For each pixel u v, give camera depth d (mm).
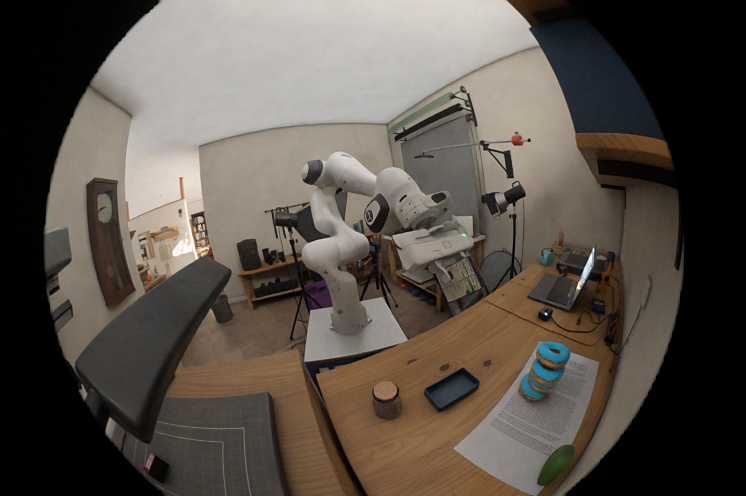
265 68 1099
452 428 278
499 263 1816
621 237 544
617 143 64
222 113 1557
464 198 1989
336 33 865
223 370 353
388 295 2487
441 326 664
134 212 3358
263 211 2700
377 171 3281
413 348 583
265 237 2774
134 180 1743
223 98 1288
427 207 406
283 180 2734
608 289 426
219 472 82
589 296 476
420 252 360
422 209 406
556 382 209
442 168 2171
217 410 209
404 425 318
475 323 630
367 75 1564
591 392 143
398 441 278
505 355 438
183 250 3225
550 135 963
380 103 2300
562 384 238
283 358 418
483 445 205
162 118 985
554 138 938
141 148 1162
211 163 2231
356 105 2296
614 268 520
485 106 1448
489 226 1902
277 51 925
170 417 140
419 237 384
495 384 356
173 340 59
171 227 2915
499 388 338
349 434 310
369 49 1120
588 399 134
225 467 97
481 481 119
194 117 1340
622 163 90
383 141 3224
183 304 87
